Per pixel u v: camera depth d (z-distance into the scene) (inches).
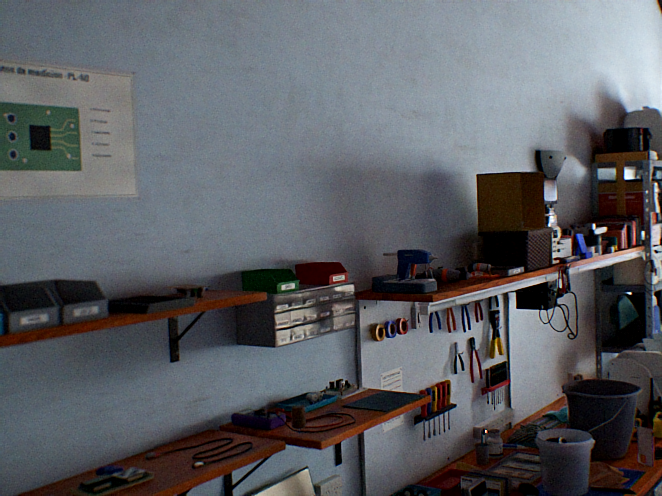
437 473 131.41
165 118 86.64
